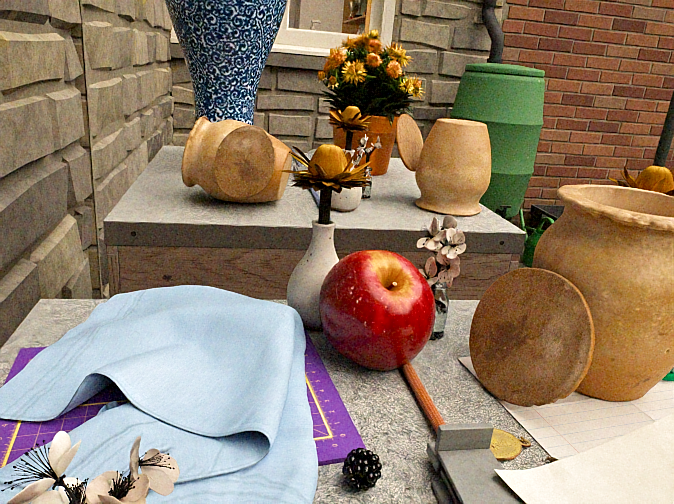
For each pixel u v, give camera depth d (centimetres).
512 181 281.3
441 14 299.7
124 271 60.5
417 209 74.0
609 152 348.4
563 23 314.1
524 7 307.4
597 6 314.2
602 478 26.5
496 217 73.5
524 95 267.7
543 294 31.5
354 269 32.4
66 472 22.2
